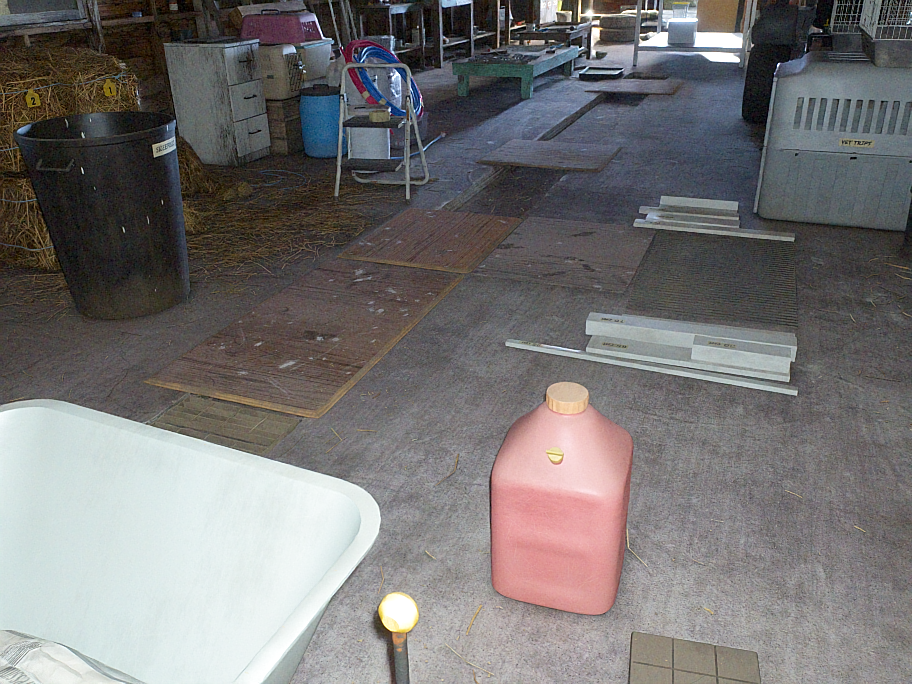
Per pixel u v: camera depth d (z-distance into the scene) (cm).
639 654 143.6
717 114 653.9
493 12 1127.5
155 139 280.0
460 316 294.7
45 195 277.7
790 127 368.7
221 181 484.2
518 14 1307.7
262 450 218.7
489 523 186.4
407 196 430.0
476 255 351.5
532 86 747.8
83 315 302.7
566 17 1315.3
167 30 626.1
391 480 202.6
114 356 270.3
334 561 90.6
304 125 531.0
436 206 426.8
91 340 282.3
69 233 282.3
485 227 387.9
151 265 294.6
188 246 373.4
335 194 438.1
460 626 157.8
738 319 285.8
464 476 203.5
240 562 96.4
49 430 112.6
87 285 292.7
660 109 680.5
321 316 294.4
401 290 316.0
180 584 98.5
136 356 270.0
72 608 103.0
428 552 177.7
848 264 335.4
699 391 240.6
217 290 323.2
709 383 245.0
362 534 87.3
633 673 139.8
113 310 296.8
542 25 969.0
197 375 254.1
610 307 299.5
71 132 307.0
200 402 243.5
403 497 196.1
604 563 153.0
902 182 360.2
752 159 509.2
